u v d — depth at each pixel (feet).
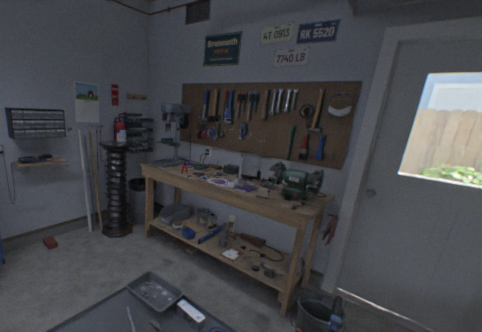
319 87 6.667
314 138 6.957
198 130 9.604
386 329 6.255
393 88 5.991
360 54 6.046
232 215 9.029
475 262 5.567
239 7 7.815
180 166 9.057
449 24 5.004
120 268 7.918
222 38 8.371
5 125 7.591
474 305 5.692
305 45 6.790
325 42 6.476
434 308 6.176
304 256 7.787
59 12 7.965
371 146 6.354
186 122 9.296
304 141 6.984
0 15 6.932
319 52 6.602
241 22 7.853
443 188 5.714
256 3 7.457
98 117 9.736
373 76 5.955
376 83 5.904
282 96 7.334
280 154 7.663
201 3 8.640
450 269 5.855
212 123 9.123
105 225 10.217
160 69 10.494
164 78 10.430
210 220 9.028
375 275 6.875
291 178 6.293
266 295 7.154
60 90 8.511
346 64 6.262
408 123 5.920
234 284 7.522
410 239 6.247
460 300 5.832
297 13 6.788
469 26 4.841
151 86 11.025
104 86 9.636
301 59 6.905
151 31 10.468
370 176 6.583
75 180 9.640
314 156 7.035
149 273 3.283
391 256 6.564
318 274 7.553
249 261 7.469
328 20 6.348
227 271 8.105
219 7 8.263
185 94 9.728
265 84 7.605
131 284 3.072
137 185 10.308
